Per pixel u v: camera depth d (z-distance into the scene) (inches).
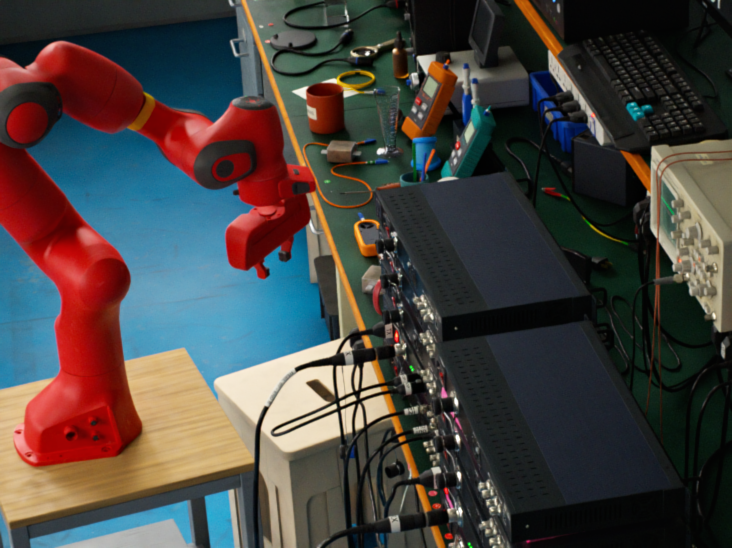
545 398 109.09
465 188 131.76
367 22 191.73
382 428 149.52
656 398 130.91
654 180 116.26
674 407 129.83
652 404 130.30
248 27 215.55
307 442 147.28
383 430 150.06
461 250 124.27
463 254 123.80
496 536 104.75
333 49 185.61
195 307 202.45
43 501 133.34
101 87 127.65
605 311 141.20
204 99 248.29
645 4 144.20
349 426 148.87
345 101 175.57
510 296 118.91
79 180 229.96
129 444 138.95
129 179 229.42
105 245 131.99
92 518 133.63
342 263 149.51
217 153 133.99
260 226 137.90
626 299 142.52
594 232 151.68
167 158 138.56
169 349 195.43
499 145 166.02
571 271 121.18
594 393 109.24
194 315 201.03
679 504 101.44
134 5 269.59
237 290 205.08
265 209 140.21
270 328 197.96
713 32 145.15
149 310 202.42
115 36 268.73
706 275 108.77
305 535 150.41
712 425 127.71
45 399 137.91
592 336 114.54
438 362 114.40
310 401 152.20
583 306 118.82
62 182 229.75
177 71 256.69
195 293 205.00
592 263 146.73
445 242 125.30
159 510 171.67
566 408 108.09
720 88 136.26
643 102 132.80
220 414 141.75
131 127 135.23
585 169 156.08
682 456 124.85
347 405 125.62
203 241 214.96
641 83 134.91
